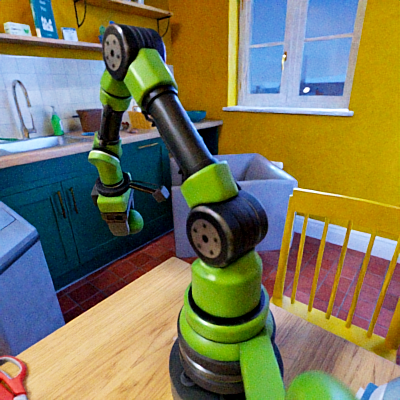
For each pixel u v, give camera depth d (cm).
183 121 32.7
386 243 197.2
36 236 117.2
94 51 207.9
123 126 202.5
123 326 54.4
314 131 205.0
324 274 185.9
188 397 37.1
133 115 211.5
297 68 213.2
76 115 201.9
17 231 109.6
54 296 130.6
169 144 33.3
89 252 180.1
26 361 47.8
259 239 32.6
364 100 178.6
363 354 47.4
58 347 50.2
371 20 163.4
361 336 86.4
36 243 117.7
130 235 204.8
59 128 189.6
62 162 153.5
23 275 109.2
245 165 199.5
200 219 30.5
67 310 160.9
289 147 221.4
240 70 242.9
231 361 33.2
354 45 185.6
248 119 236.6
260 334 34.5
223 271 31.6
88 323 55.2
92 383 43.9
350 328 89.3
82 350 49.5
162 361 47.2
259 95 239.1
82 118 194.7
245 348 32.7
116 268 197.9
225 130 255.4
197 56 248.4
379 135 179.6
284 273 99.6
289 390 16.6
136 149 190.0
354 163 194.6
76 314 157.9
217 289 31.7
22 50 173.2
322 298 165.0
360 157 190.9
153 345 50.2
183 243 152.9
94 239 181.6
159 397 41.6
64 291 176.5
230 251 28.9
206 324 33.1
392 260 78.5
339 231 215.9
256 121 232.4
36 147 179.3
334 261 199.2
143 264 201.8
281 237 158.8
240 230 29.3
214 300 32.5
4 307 98.8
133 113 210.5
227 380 34.3
